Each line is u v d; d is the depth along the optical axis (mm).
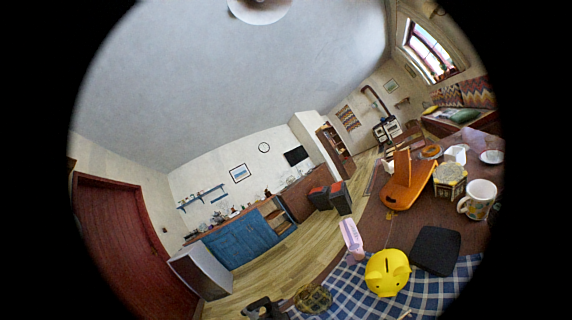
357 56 1037
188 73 421
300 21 368
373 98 2299
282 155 2657
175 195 1246
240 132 2098
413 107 1230
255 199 2032
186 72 396
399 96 1485
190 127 1015
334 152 2434
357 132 3486
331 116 4141
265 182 2250
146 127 390
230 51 494
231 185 1918
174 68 271
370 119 2787
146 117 331
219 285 411
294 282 545
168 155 997
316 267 658
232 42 411
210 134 1483
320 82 1722
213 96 891
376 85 1946
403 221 160
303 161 2869
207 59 433
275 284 567
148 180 634
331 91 2306
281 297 375
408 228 123
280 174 2462
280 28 429
